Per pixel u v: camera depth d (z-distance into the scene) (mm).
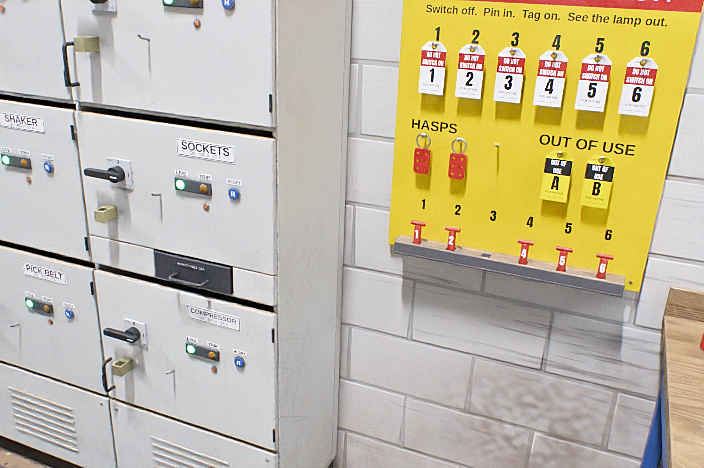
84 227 1836
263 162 1533
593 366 1851
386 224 1958
